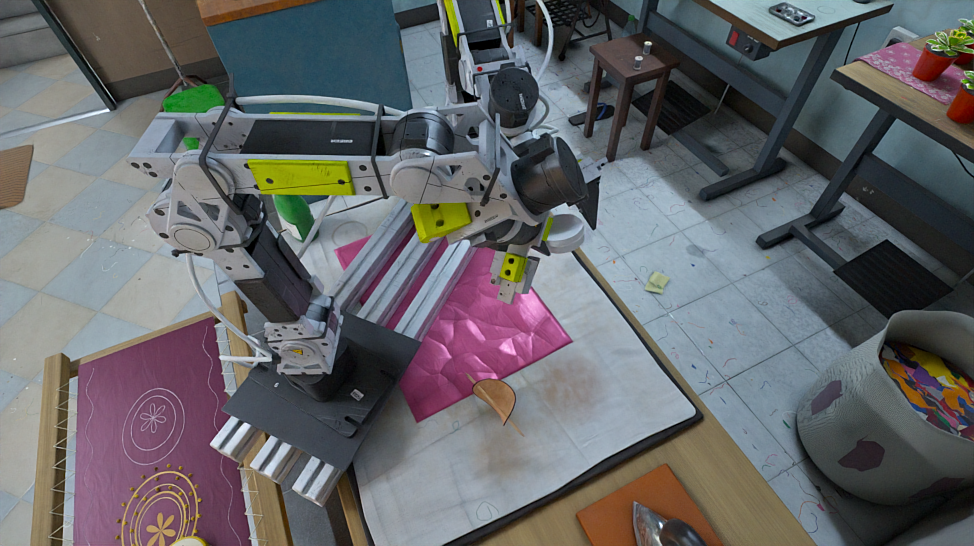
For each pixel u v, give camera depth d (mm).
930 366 1381
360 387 781
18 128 2714
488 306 934
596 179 706
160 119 460
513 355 870
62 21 2492
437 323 915
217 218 475
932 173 1897
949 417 1295
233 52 1704
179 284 2024
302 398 772
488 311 927
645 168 2373
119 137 2639
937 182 1893
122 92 2825
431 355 875
